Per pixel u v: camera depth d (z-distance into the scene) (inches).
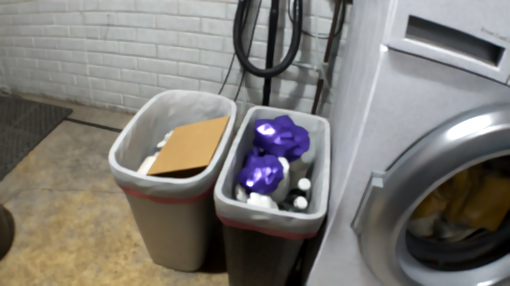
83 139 61.17
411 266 26.59
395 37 17.47
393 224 22.60
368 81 21.64
